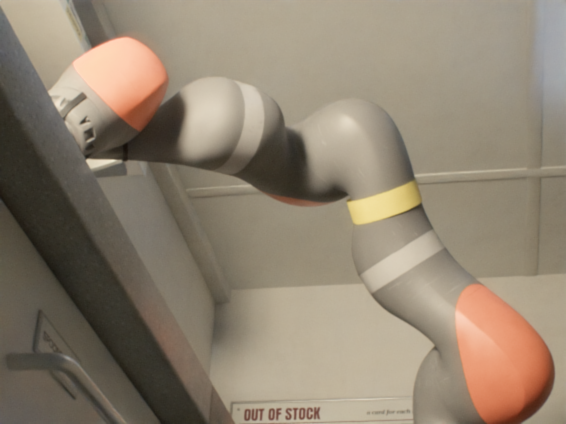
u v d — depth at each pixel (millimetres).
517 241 3353
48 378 679
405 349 3490
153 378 844
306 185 1671
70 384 708
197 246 3410
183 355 854
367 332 3550
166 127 1549
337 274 3604
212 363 3611
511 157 2979
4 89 549
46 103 604
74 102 1370
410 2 2489
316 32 2604
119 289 722
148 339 784
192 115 1530
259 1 2524
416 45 2616
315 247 3465
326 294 3655
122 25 2626
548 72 2659
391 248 1620
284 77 2758
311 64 2707
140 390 866
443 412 1612
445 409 1609
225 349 3628
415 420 1659
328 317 3609
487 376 1555
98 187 682
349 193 1648
